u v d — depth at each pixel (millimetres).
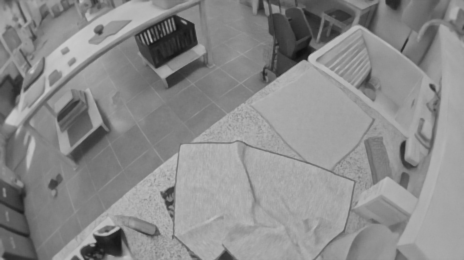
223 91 1866
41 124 1776
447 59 175
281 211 452
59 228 1155
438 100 555
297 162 529
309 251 391
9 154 1531
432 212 79
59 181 1380
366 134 568
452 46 210
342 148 541
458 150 99
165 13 1256
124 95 1904
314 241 412
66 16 4220
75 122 1489
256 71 1998
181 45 1820
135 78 2029
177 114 1746
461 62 182
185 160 540
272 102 629
